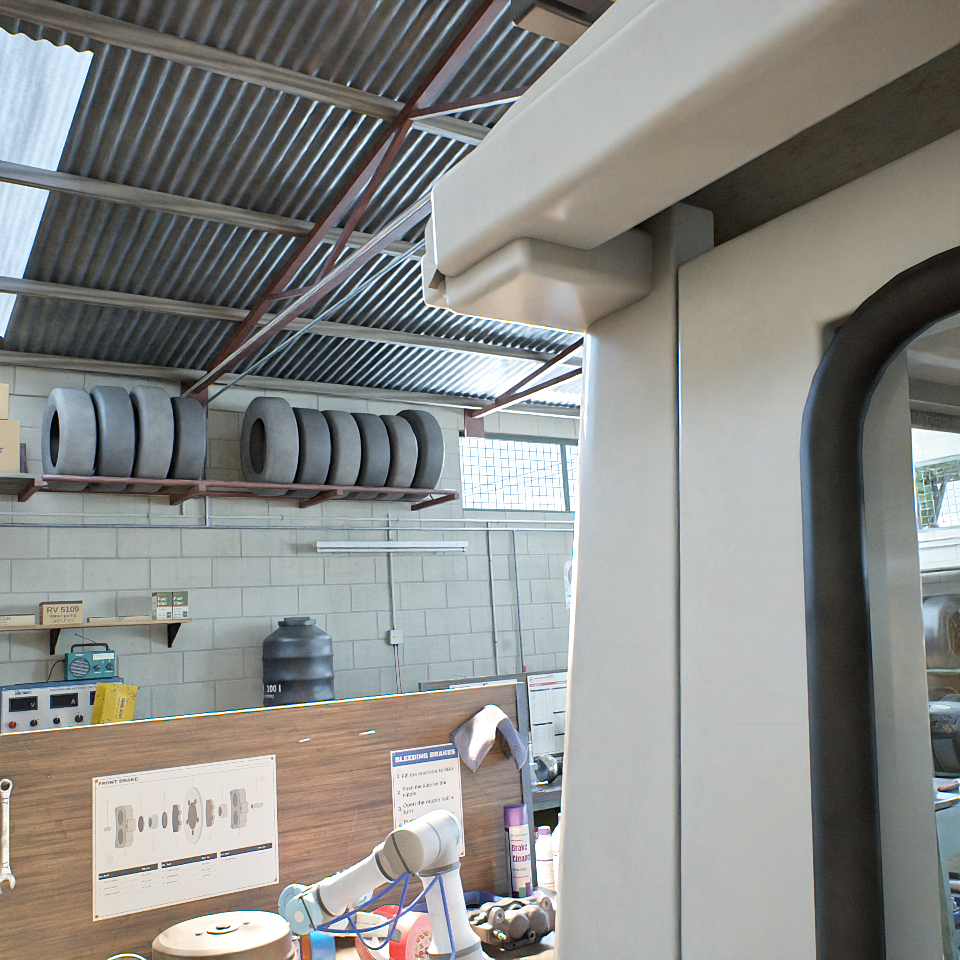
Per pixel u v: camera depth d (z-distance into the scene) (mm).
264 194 4515
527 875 2509
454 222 431
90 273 4929
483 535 7418
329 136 4161
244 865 2191
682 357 417
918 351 574
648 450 429
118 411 5375
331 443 6573
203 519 6202
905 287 321
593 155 351
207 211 4452
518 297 437
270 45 3622
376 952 2032
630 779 405
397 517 7015
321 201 4629
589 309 460
